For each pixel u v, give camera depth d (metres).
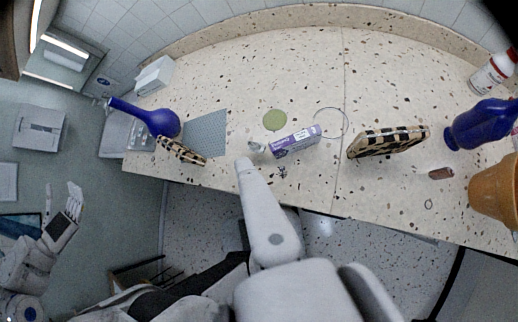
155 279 1.682
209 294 0.323
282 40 0.286
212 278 0.388
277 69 0.297
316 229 1.063
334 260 1.005
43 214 0.558
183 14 0.251
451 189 0.156
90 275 0.915
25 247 0.116
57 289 0.620
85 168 0.813
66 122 0.567
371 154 0.213
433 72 0.139
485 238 0.103
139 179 1.303
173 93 0.441
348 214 0.252
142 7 0.196
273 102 0.305
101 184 0.963
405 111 0.192
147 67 0.442
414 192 0.196
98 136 0.845
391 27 0.149
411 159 0.196
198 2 0.214
